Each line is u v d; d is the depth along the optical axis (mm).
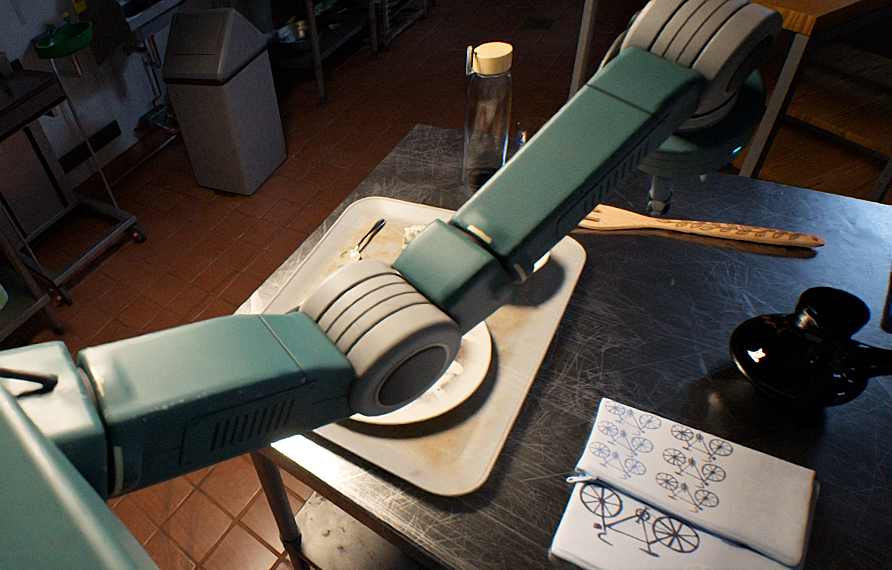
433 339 357
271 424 356
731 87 330
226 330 359
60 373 317
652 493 479
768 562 415
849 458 449
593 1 1215
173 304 2227
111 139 2994
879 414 463
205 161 2630
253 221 2466
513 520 519
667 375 567
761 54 318
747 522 436
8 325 2086
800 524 418
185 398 310
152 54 2741
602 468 507
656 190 481
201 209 2667
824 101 1294
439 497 558
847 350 451
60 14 2571
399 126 2656
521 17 3102
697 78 323
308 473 626
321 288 401
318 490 634
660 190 477
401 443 611
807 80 1368
